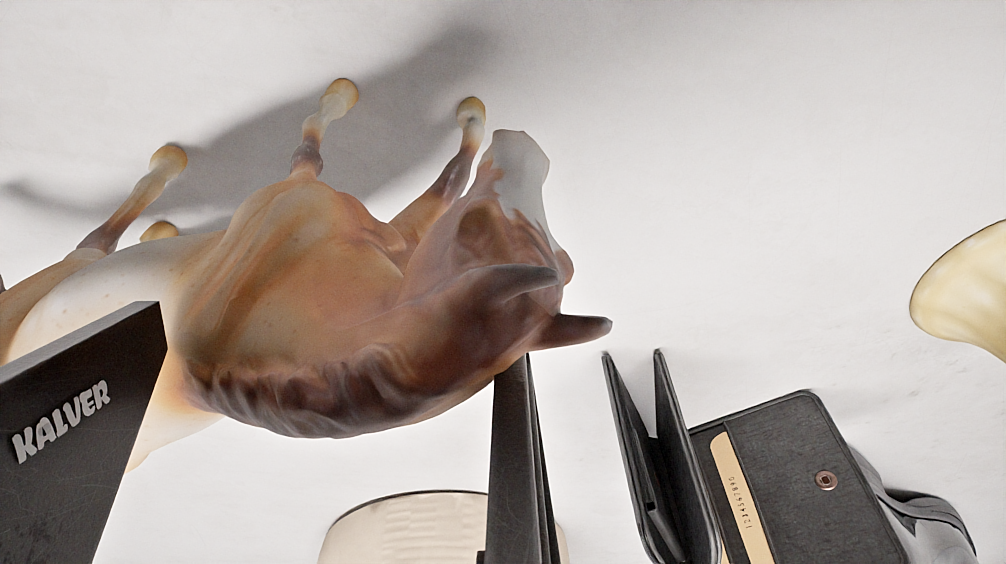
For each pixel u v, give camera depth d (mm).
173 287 120
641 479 253
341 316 95
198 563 473
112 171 219
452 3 180
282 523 427
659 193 231
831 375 316
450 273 76
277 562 476
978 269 247
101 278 125
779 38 189
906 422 349
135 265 126
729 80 199
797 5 183
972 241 247
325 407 80
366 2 179
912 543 334
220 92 198
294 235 114
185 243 134
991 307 245
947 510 408
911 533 347
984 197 235
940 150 220
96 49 188
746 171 224
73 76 194
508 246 73
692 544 280
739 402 332
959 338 272
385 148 214
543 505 66
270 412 91
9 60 190
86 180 221
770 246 251
